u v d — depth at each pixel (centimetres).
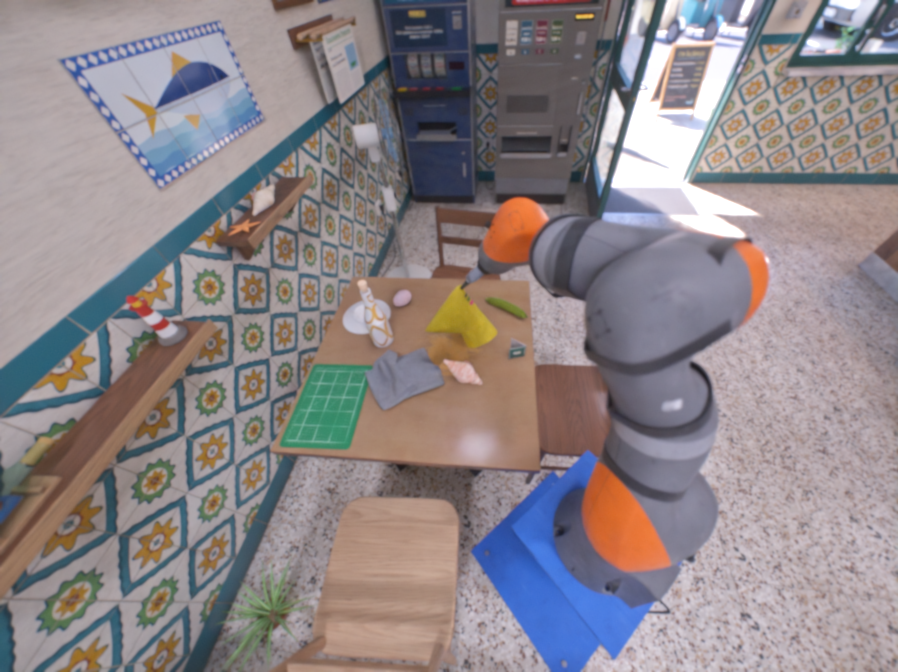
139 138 89.1
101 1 79.8
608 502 52.0
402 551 103.7
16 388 69.3
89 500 83.0
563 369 145.5
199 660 117.8
